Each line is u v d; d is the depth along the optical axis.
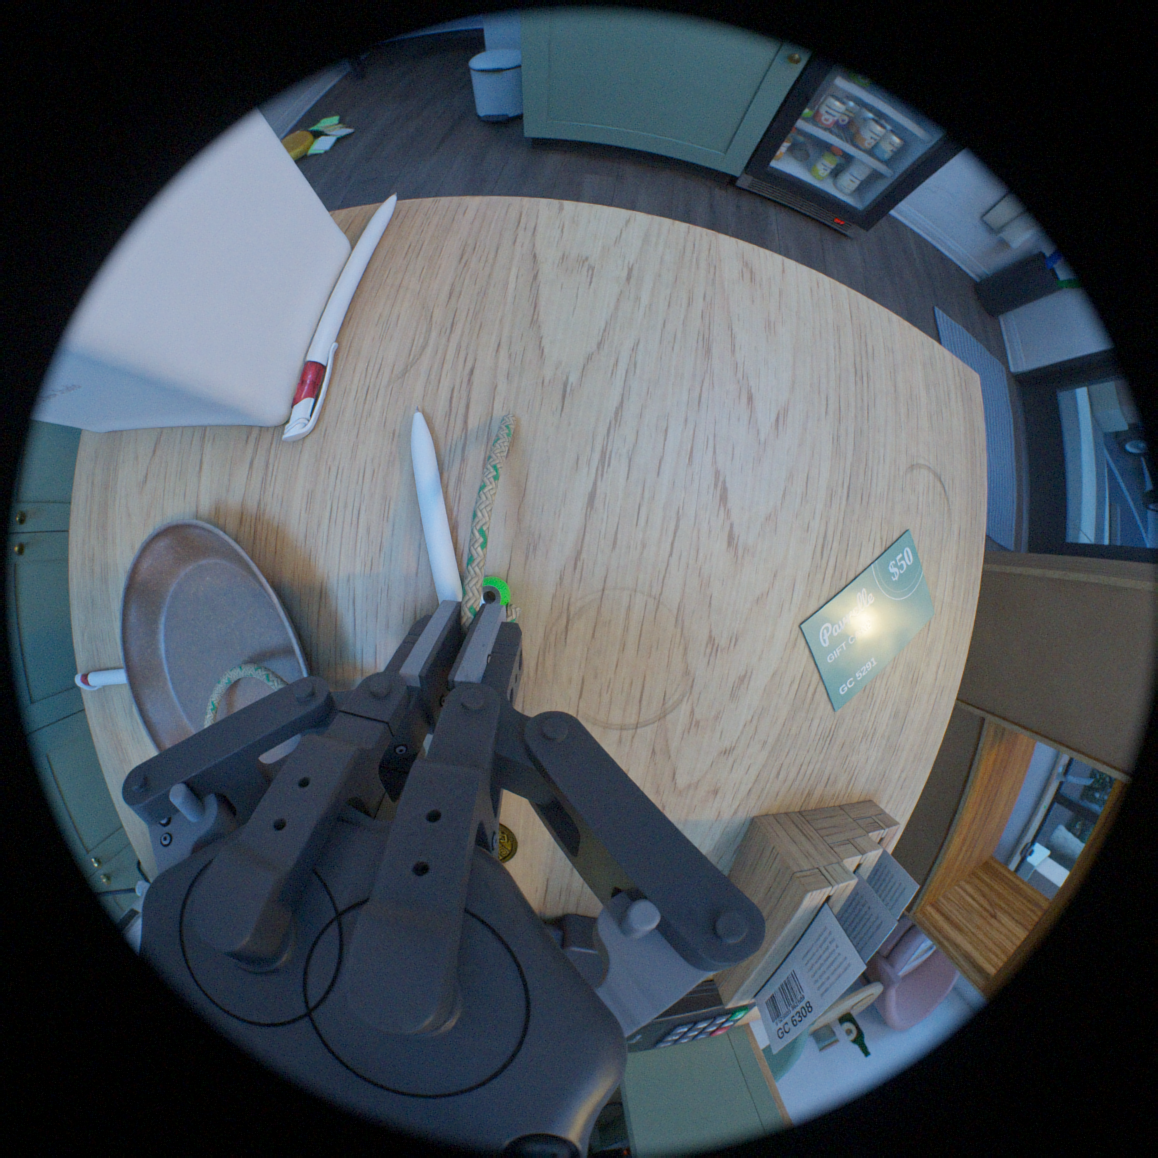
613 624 0.150
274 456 0.132
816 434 0.149
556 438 0.141
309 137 0.576
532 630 0.148
